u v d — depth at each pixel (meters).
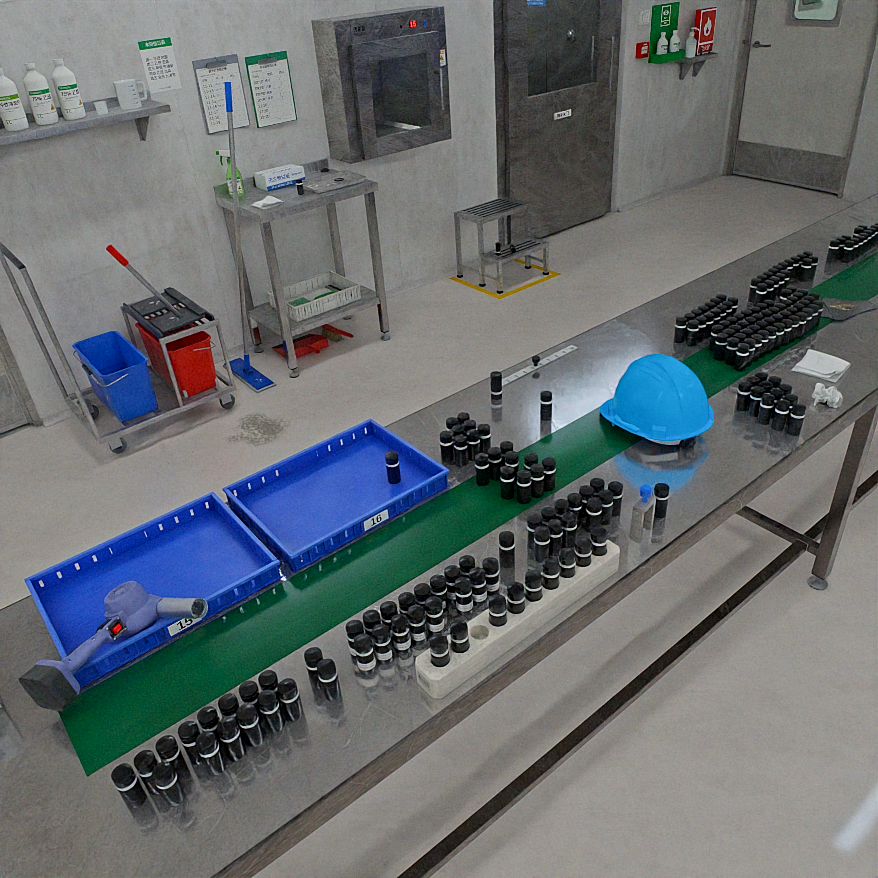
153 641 1.325
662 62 5.194
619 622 2.359
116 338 3.553
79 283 3.466
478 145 4.602
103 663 1.276
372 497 1.640
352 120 3.777
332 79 3.702
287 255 4.088
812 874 1.695
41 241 3.292
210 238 3.776
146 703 1.232
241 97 3.571
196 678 1.269
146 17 3.191
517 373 2.053
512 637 1.265
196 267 3.792
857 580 2.432
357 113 3.764
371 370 3.849
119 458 3.331
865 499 2.760
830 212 5.373
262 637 1.335
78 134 3.213
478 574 1.332
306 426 3.446
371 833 1.852
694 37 5.342
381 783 1.961
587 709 2.105
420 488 1.608
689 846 1.770
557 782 1.930
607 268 4.765
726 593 2.427
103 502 3.067
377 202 4.313
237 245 3.556
